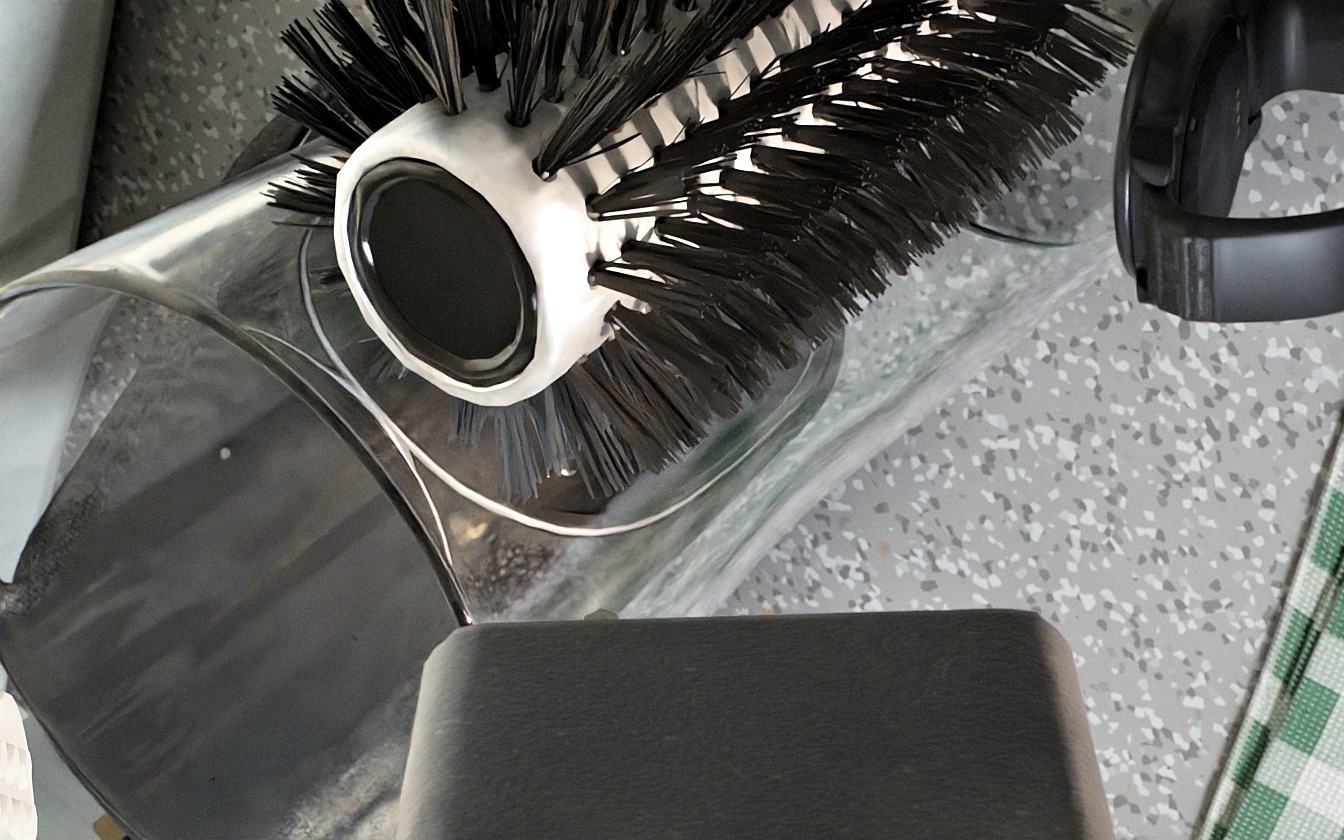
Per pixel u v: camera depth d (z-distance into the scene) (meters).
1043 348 0.760
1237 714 0.782
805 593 0.838
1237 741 0.781
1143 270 0.656
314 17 0.833
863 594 0.827
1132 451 0.761
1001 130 0.503
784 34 0.483
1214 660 0.778
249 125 0.864
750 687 0.186
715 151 0.450
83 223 0.917
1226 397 0.740
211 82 0.864
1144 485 0.764
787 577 0.838
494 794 0.175
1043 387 0.766
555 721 0.182
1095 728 0.808
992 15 0.506
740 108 0.472
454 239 0.462
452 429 0.494
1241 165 0.673
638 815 0.172
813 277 0.479
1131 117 0.640
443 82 0.457
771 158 0.478
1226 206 0.668
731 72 0.477
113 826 0.952
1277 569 0.755
